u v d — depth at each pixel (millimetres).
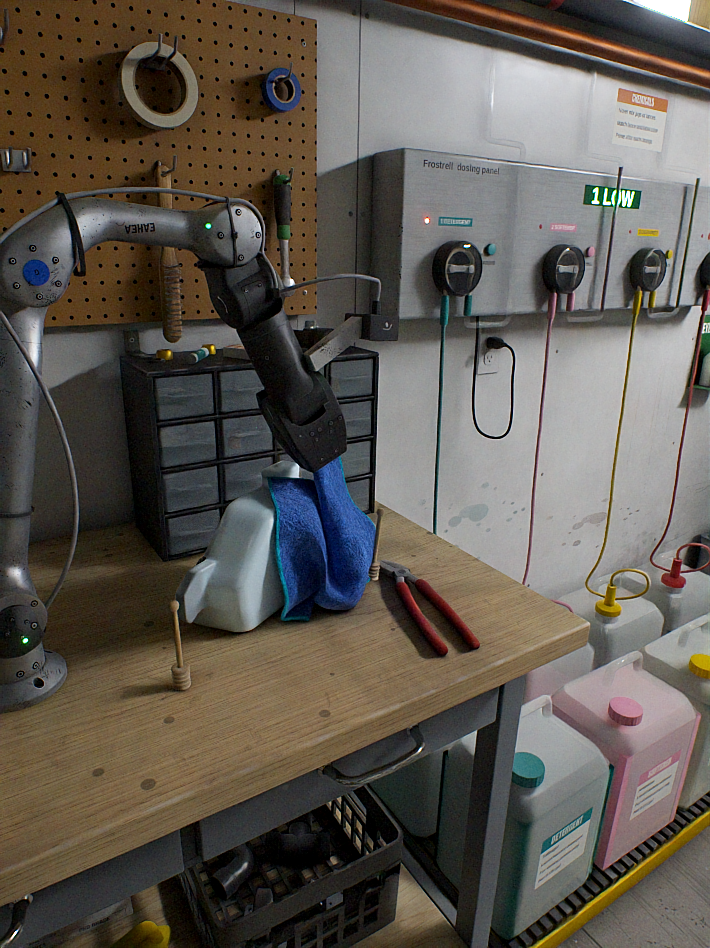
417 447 1482
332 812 1323
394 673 763
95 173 951
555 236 1383
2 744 639
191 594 776
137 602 901
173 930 1113
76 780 599
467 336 1464
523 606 911
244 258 737
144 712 690
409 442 1464
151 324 1083
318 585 881
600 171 1537
